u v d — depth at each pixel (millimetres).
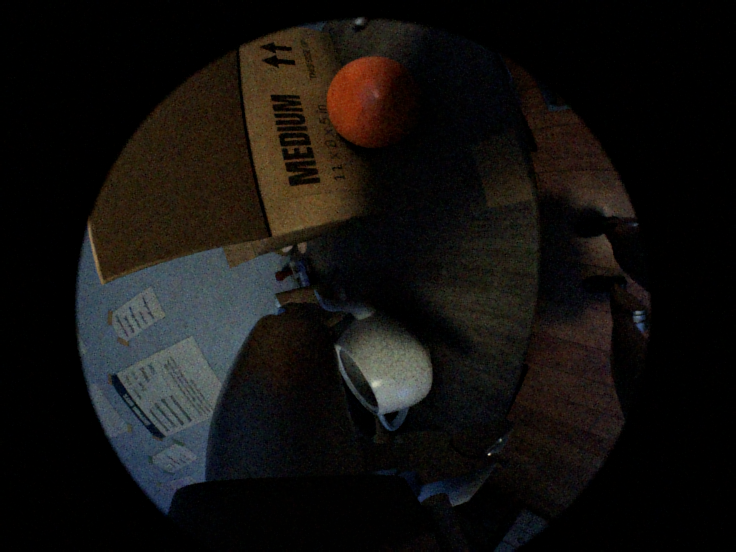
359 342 179
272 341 51
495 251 105
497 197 88
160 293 357
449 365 183
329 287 310
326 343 63
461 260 130
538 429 800
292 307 114
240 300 508
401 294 204
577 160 301
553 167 397
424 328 195
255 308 540
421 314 190
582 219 392
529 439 870
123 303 281
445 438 57
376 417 359
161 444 352
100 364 223
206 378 467
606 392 407
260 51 60
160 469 329
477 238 112
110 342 254
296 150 115
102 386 221
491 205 93
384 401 163
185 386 423
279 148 107
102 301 229
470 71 50
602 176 246
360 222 210
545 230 546
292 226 129
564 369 622
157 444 341
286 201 122
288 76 86
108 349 248
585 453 473
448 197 115
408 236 162
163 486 317
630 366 114
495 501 1117
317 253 355
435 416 241
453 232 125
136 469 252
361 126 83
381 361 164
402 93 64
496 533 751
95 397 193
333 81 67
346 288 311
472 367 157
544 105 270
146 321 335
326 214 143
